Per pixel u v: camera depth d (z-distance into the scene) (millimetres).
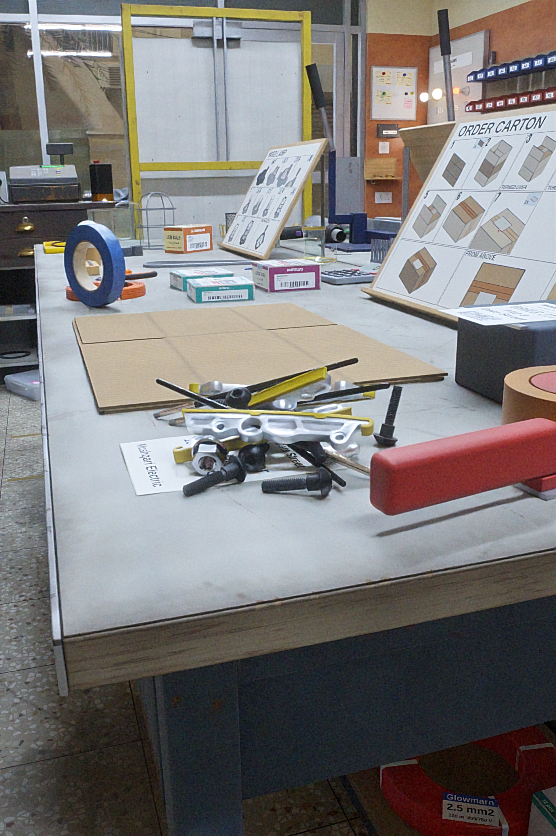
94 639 333
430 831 956
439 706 510
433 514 442
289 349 843
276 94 2797
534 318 625
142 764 1360
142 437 585
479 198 1055
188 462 529
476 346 676
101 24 5310
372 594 371
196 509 455
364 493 474
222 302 1224
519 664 521
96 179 3911
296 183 1811
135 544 412
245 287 1234
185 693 391
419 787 991
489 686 518
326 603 365
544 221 903
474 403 657
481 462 428
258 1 5565
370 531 422
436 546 404
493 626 447
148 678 469
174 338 913
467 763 1088
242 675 403
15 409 3542
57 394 708
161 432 595
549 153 950
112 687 1573
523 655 520
